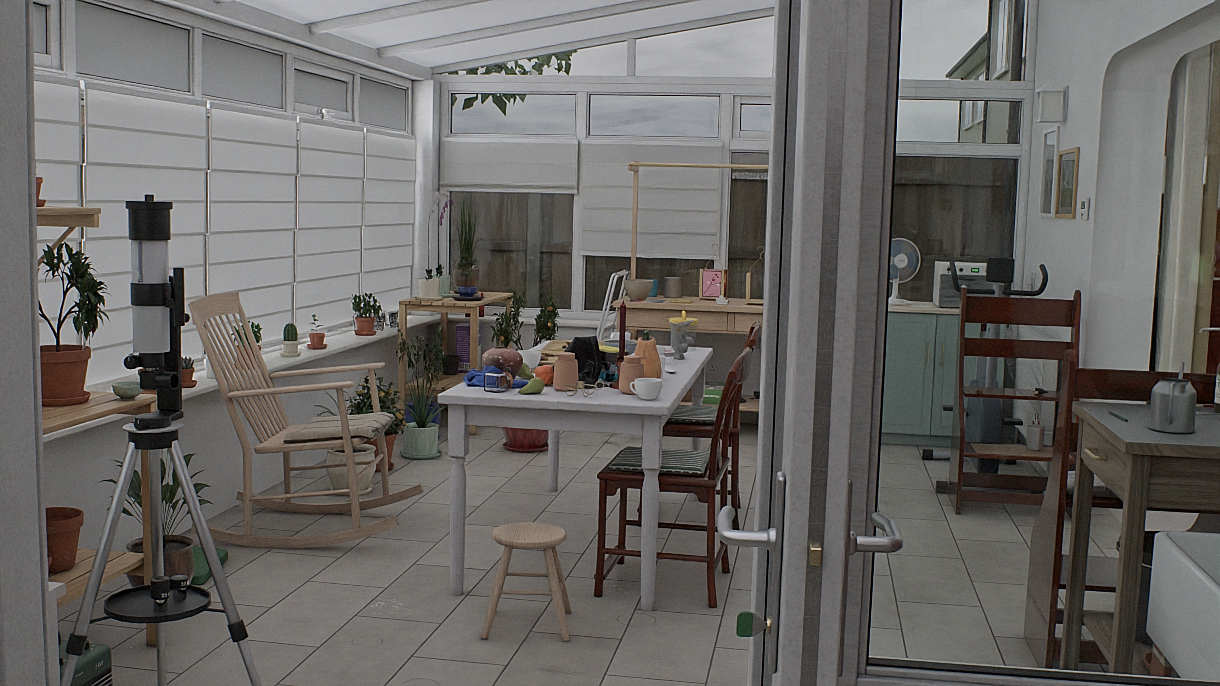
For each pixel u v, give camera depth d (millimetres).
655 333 7786
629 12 6805
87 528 4250
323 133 6395
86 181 4331
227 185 5393
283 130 5913
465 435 4182
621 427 4086
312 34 6098
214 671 3496
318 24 6043
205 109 5144
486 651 3724
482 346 7992
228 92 5478
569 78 7844
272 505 5282
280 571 4452
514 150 7911
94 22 4423
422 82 7864
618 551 4241
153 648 3654
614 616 4073
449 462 6376
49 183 4118
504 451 6691
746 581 4488
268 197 5807
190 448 4957
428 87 7861
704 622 4035
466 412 4173
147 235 2621
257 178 5682
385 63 7143
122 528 4474
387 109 7515
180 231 5008
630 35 7754
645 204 7814
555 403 4069
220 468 5223
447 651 3715
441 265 7395
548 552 3853
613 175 7819
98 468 4304
